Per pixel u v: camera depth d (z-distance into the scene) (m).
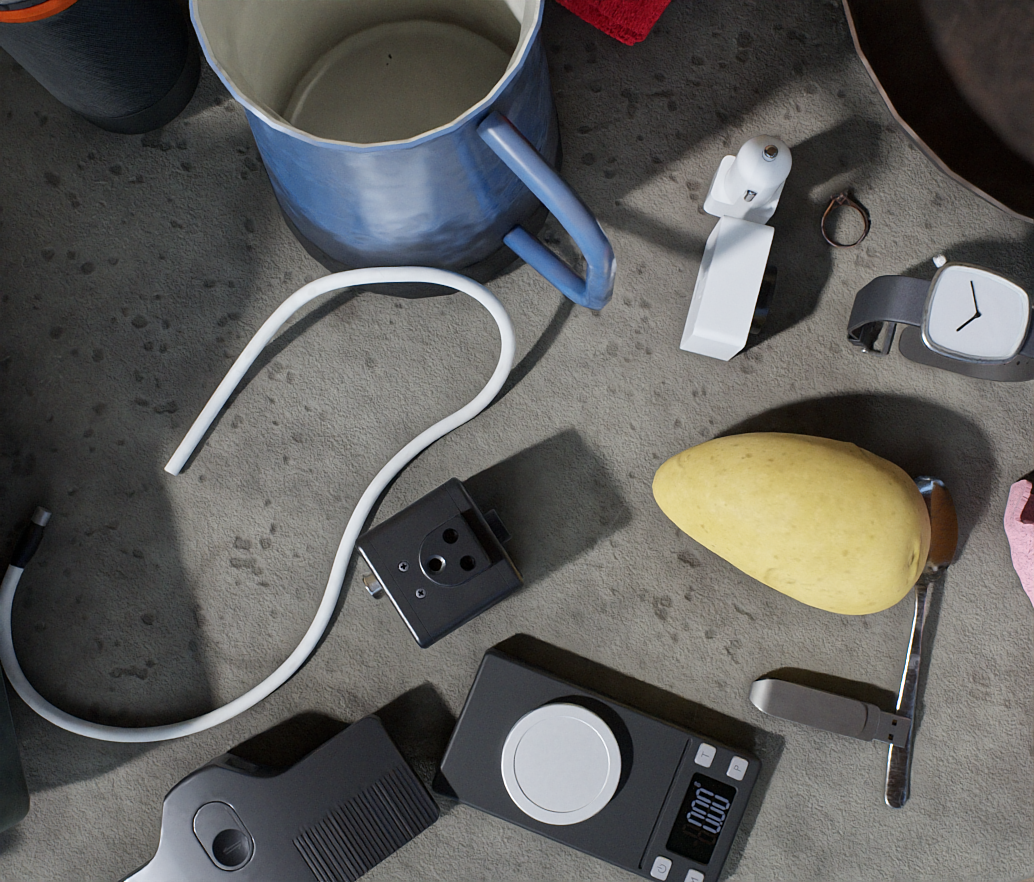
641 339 0.491
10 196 0.494
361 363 0.490
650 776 0.467
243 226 0.494
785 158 0.437
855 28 0.447
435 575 0.428
